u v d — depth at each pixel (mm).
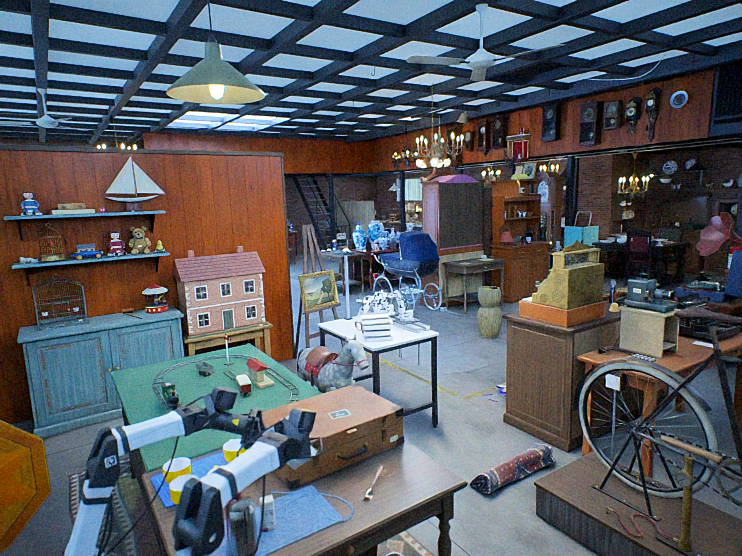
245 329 4765
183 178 4686
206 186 4810
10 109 8356
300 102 8269
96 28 4560
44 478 2201
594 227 9650
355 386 2332
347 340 3067
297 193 15676
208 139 11290
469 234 7848
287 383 2878
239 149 11703
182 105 8081
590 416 3264
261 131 11781
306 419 1257
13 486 2131
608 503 2558
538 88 7880
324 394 2255
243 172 4994
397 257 7441
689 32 5302
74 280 4303
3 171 3954
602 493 2640
